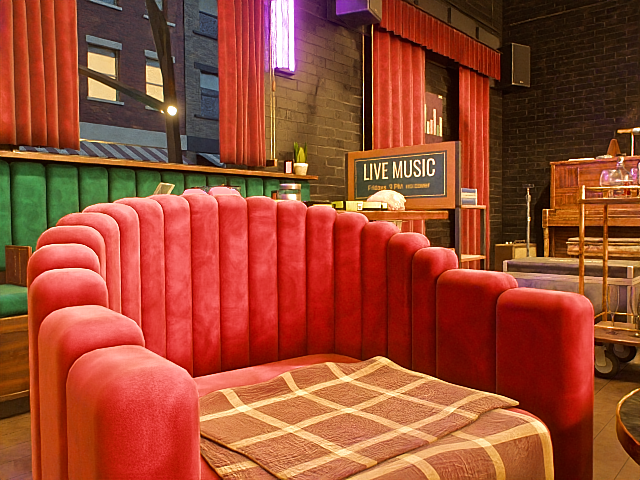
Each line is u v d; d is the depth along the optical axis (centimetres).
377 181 382.3
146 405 41.6
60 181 258.7
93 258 70.0
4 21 238.9
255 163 352.4
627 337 240.0
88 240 74.3
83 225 79.3
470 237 576.7
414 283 104.2
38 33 249.5
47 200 256.5
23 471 157.9
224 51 332.4
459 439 67.2
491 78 638.2
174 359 98.4
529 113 653.6
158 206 95.4
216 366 105.4
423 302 102.5
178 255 98.7
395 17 449.8
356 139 451.2
